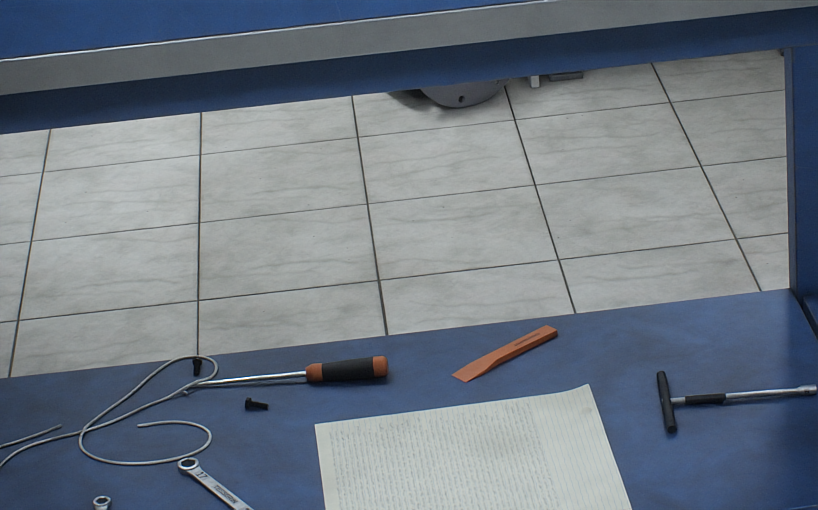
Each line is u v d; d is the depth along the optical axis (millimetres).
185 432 2950
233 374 3083
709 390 2947
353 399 2997
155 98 2380
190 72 2332
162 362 3129
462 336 3134
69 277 3839
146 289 3776
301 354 3121
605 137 4204
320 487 2803
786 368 2982
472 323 3581
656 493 2732
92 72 2321
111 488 2835
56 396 3062
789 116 3077
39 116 2375
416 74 2399
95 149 4337
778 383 2949
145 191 4140
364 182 4107
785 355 3014
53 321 3694
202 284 3778
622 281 3673
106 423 2979
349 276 3764
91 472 2874
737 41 2422
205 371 3097
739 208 3885
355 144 4263
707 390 2947
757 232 3796
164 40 2316
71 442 2947
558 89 4432
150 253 3901
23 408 3038
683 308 3158
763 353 3024
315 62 2383
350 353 3113
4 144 4394
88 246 3945
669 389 2957
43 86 2322
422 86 2405
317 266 3807
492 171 4104
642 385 2972
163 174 4204
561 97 4394
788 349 3028
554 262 3754
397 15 2333
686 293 3617
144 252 3906
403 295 3687
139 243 3941
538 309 3607
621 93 4390
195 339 3602
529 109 4352
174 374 3095
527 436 2876
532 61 2407
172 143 4335
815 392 2908
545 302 3627
